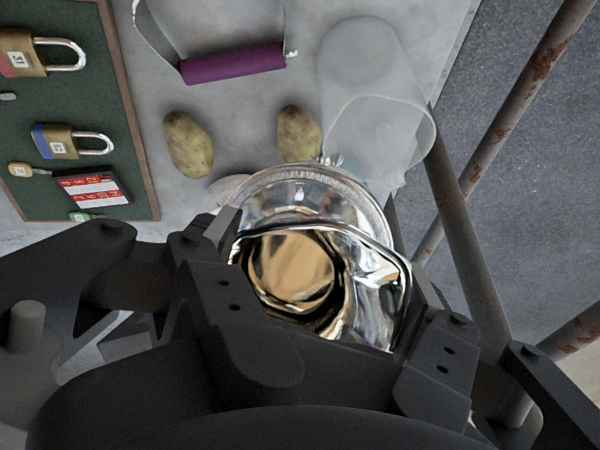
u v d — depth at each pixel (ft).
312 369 0.289
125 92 1.785
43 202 2.254
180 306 0.326
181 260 0.361
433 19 1.695
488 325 2.260
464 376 0.300
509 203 5.976
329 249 0.506
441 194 2.735
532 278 7.831
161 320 0.392
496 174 5.465
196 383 0.246
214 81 1.825
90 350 8.624
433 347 0.323
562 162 5.396
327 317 0.570
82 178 2.082
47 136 1.844
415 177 5.372
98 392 0.220
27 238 5.654
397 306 0.476
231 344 0.239
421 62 1.841
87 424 0.203
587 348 11.211
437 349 0.322
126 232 0.377
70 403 0.211
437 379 0.286
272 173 0.637
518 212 6.164
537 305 8.799
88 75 1.706
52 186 2.168
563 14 2.232
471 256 2.467
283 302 0.644
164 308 0.396
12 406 0.225
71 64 1.625
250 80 1.835
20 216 2.342
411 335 0.452
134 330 0.562
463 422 0.240
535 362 0.392
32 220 2.366
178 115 1.846
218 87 1.849
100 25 1.556
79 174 2.057
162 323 0.389
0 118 1.829
